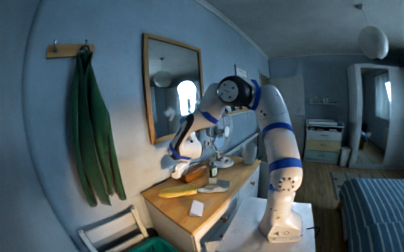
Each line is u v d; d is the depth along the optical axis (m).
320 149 2.379
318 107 2.637
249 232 0.490
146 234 0.684
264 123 0.413
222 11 1.322
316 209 1.266
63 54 0.390
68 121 0.467
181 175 0.852
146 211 0.807
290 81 2.842
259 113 0.421
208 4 1.166
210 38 1.275
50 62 0.352
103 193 0.487
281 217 0.417
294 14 1.182
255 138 2.397
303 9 1.027
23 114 0.273
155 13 0.768
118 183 0.566
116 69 0.641
